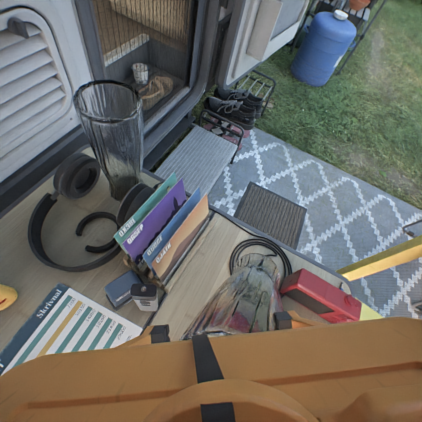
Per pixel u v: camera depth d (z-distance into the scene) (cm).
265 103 184.1
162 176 105.0
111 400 8.2
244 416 5.7
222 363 9.4
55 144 48.8
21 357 30.7
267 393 6.0
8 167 42.5
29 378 9.8
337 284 44.3
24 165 45.0
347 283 44.8
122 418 7.5
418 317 117.9
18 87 36.5
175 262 37.5
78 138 52.4
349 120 197.5
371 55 275.4
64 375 9.8
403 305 119.8
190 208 38.5
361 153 177.6
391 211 152.2
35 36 35.8
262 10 89.3
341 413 6.0
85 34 42.6
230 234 45.5
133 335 34.2
